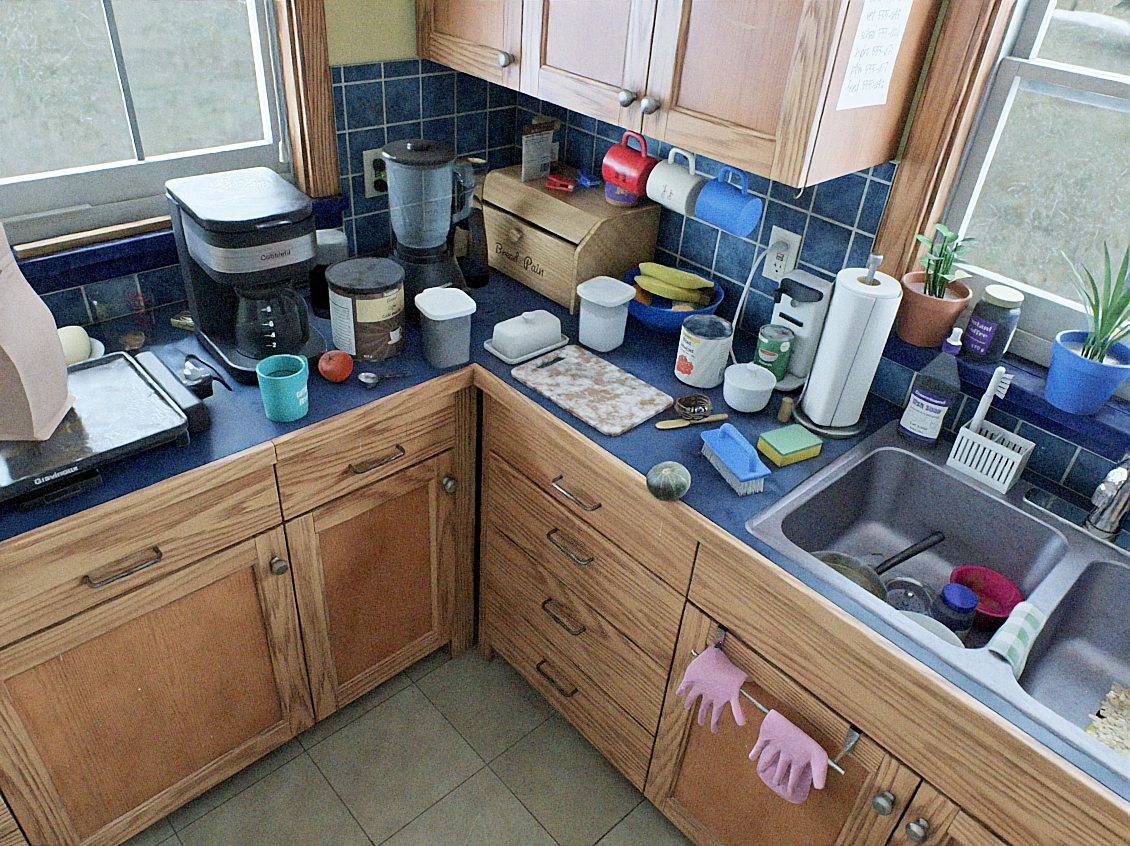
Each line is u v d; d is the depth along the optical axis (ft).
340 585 5.721
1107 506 3.727
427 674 7.069
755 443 5.039
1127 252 4.355
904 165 4.911
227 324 5.435
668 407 5.293
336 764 6.322
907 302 4.919
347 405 5.053
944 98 4.609
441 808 6.095
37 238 5.332
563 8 5.175
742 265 6.065
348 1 5.848
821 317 5.347
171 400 4.558
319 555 5.418
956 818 3.863
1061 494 4.839
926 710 3.773
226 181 5.042
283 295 5.031
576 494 5.237
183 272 5.268
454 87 6.746
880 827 4.255
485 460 6.068
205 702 5.347
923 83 4.723
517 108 7.270
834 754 4.365
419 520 5.984
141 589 4.569
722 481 4.702
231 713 5.561
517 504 5.814
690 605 4.777
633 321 6.259
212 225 4.560
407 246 5.746
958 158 4.847
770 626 4.342
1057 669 4.529
